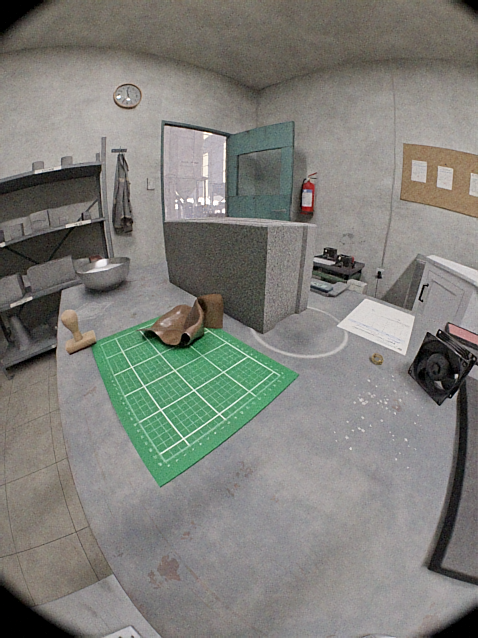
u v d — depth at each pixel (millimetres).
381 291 2033
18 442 581
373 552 77
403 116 1151
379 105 1244
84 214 1242
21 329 1084
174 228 492
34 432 686
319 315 444
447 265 740
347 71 1218
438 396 208
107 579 117
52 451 639
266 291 337
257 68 1486
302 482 149
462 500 78
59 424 799
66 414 182
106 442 166
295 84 1673
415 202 1468
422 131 1106
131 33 605
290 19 652
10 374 991
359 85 1243
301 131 1960
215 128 1967
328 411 224
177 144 11200
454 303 673
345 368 292
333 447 180
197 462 166
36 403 864
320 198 2176
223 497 136
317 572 72
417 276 1257
